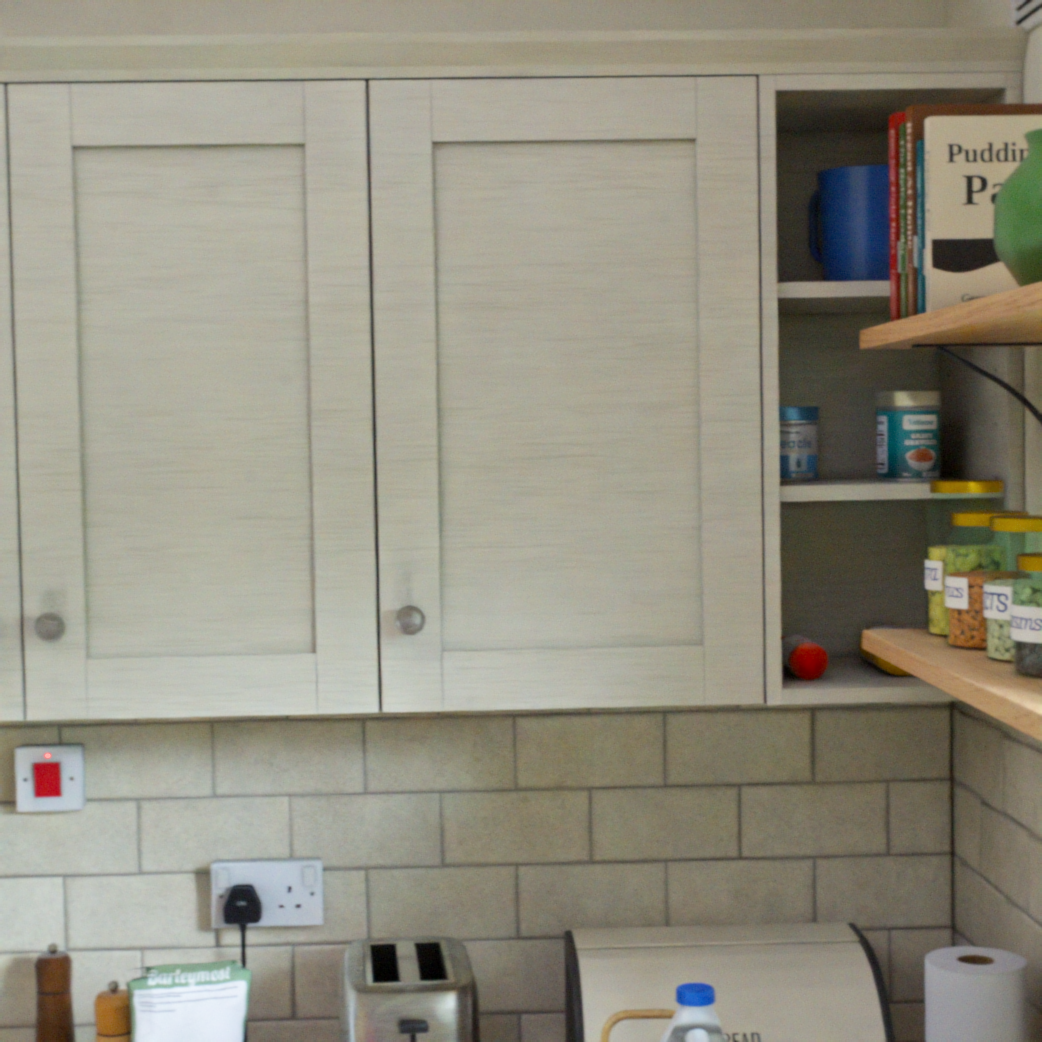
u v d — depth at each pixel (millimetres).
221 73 2092
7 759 2450
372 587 2126
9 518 2108
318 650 2127
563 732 2475
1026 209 1621
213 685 2125
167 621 2127
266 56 2082
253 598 2130
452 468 2131
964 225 1923
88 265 2106
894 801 2496
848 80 2120
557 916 2486
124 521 2120
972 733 2395
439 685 2134
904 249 2021
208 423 2119
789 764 2489
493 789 2478
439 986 2150
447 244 2119
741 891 2494
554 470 2136
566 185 2121
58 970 2383
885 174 2226
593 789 2483
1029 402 1989
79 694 2119
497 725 2472
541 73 2106
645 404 2136
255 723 2461
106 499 2118
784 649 2267
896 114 2035
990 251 1925
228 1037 2167
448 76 2103
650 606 2147
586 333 2130
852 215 2236
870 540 2447
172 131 2095
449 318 2123
